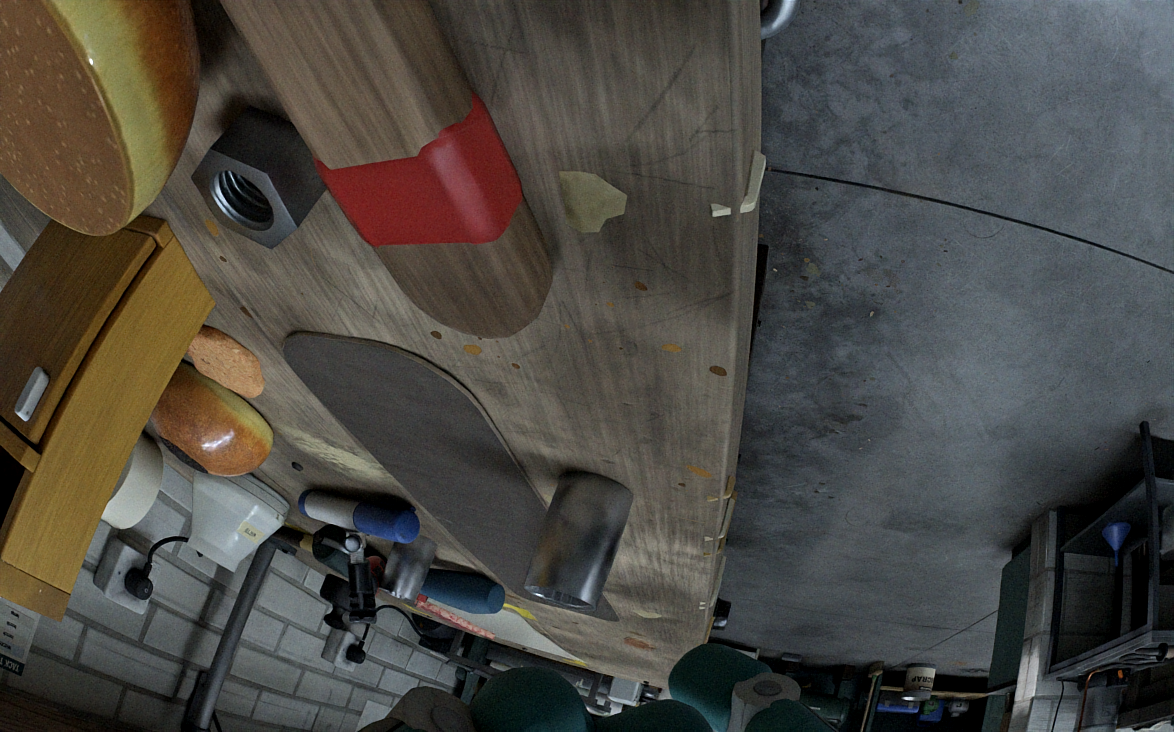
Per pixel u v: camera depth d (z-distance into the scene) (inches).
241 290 8.24
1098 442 51.95
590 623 21.08
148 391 7.73
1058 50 25.06
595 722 4.23
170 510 29.91
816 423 68.53
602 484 9.38
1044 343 45.17
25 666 18.84
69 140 3.27
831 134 38.62
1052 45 25.06
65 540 6.24
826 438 70.41
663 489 9.21
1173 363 38.22
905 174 38.69
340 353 8.67
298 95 3.82
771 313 56.23
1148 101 23.35
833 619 134.01
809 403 65.81
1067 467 57.77
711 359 6.21
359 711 51.29
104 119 2.95
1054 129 29.65
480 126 4.20
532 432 8.94
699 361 6.30
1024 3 23.96
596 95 4.07
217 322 9.54
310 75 3.64
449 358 7.89
